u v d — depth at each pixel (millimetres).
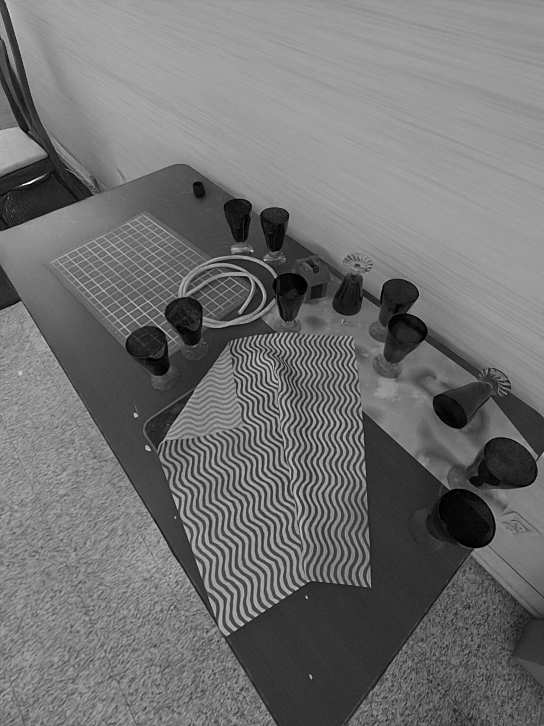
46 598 1046
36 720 898
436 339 745
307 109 674
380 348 670
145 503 512
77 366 651
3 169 1611
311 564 457
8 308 1717
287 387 597
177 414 590
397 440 564
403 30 478
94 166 2116
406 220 640
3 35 2065
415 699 921
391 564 467
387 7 477
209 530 487
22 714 904
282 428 563
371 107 573
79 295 751
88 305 734
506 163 471
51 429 1355
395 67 511
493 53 419
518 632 1001
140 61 1046
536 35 383
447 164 530
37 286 772
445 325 706
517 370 635
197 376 637
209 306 733
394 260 714
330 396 610
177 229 888
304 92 657
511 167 469
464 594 1052
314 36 581
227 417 584
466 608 1033
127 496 1213
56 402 1422
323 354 660
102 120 1572
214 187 1000
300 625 430
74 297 752
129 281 776
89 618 1018
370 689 397
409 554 473
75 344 680
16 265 812
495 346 642
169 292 756
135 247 843
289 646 419
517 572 1001
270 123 771
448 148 517
